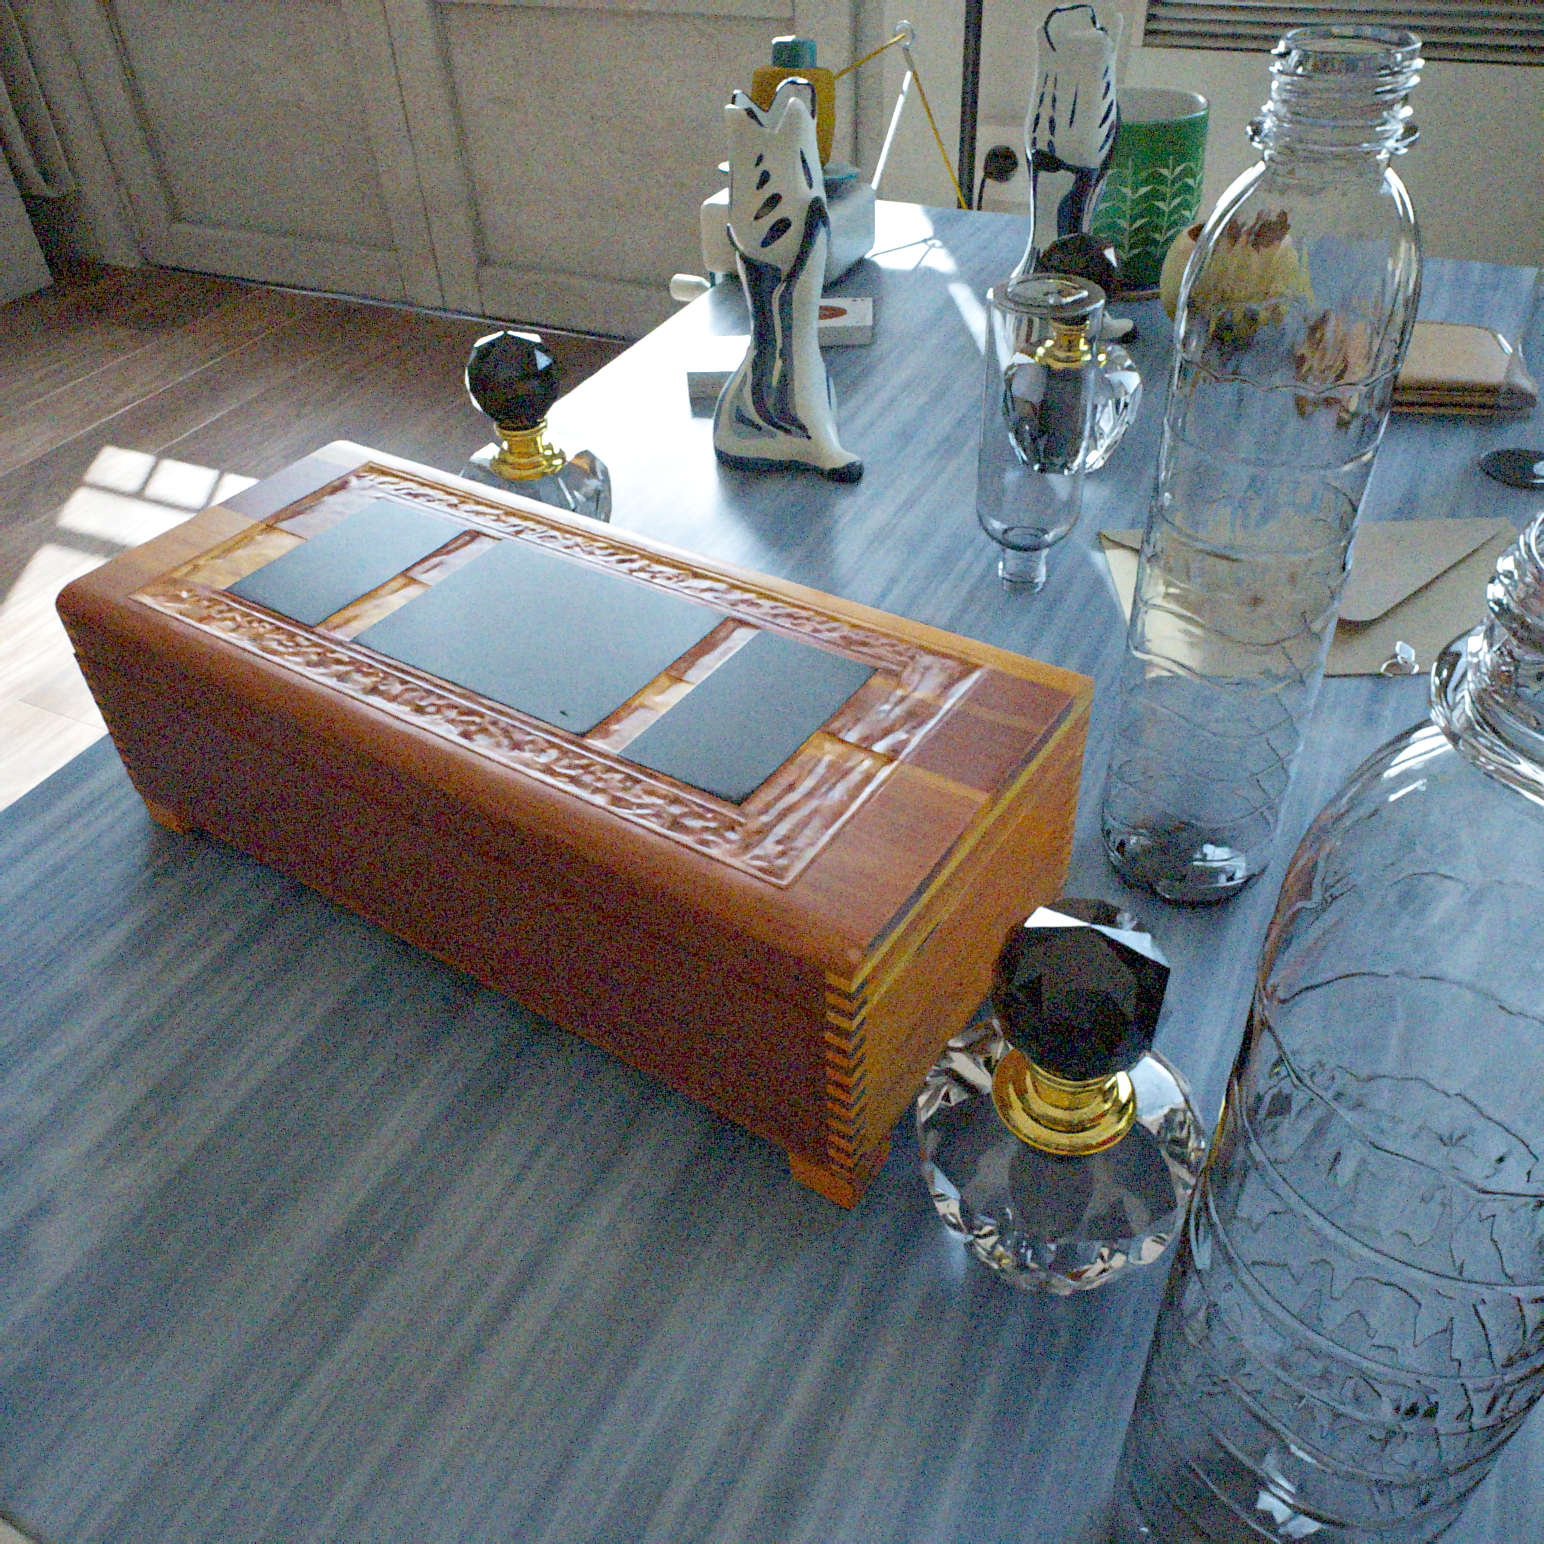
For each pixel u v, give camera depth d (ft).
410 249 6.656
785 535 1.991
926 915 1.024
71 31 6.906
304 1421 1.018
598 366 6.205
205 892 1.469
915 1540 0.932
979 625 1.784
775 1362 1.034
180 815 1.500
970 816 1.038
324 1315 1.083
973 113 4.353
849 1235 1.113
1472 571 1.813
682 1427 1.000
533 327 6.608
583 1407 1.015
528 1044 1.284
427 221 6.520
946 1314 1.056
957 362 2.429
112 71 6.846
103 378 6.407
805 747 1.115
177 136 7.030
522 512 1.447
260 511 1.480
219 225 7.271
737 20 5.337
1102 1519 0.936
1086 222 2.291
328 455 1.577
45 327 6.964
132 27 6.736
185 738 1.369
